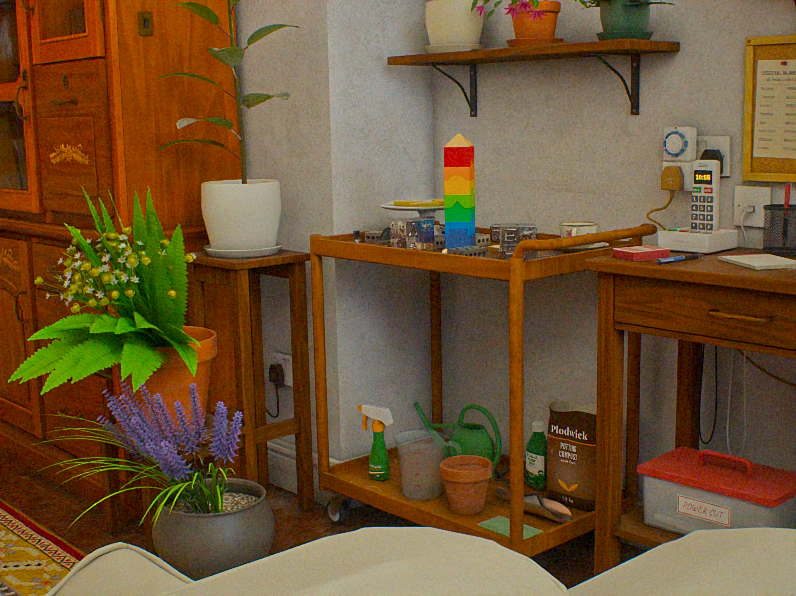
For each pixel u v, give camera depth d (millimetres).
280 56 2885
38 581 2483
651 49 2314
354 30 2781
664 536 2185
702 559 454
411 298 3021
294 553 418
